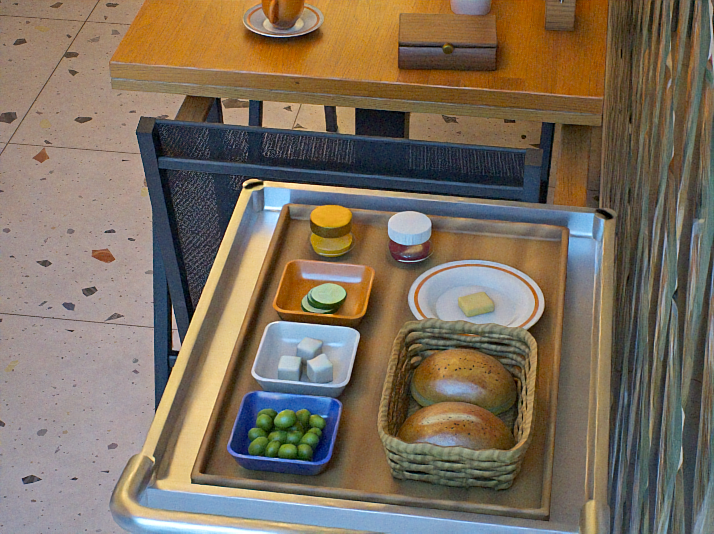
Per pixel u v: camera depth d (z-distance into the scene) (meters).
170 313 2.234
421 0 2.384
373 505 1.390
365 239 1.771
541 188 2.498
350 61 2.224
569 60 2.229
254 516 1.408
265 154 1.906
